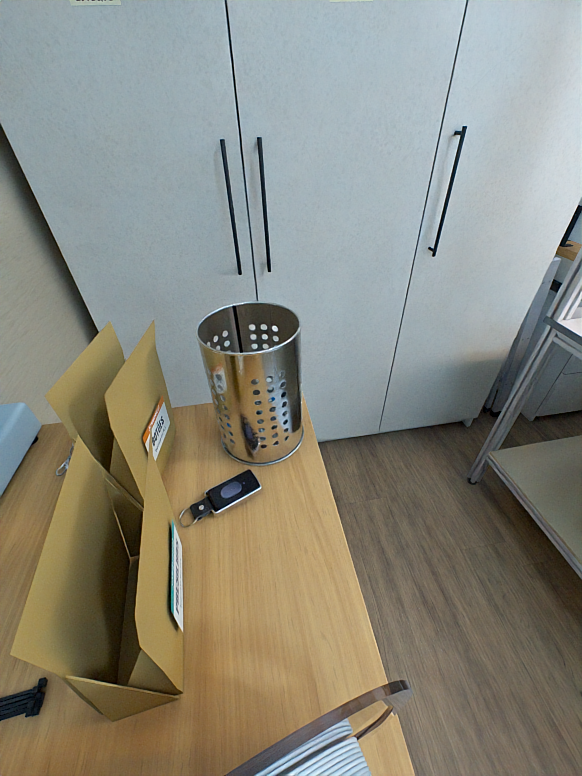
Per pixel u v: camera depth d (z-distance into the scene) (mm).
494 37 722
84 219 817
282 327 424
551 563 1145
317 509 388
